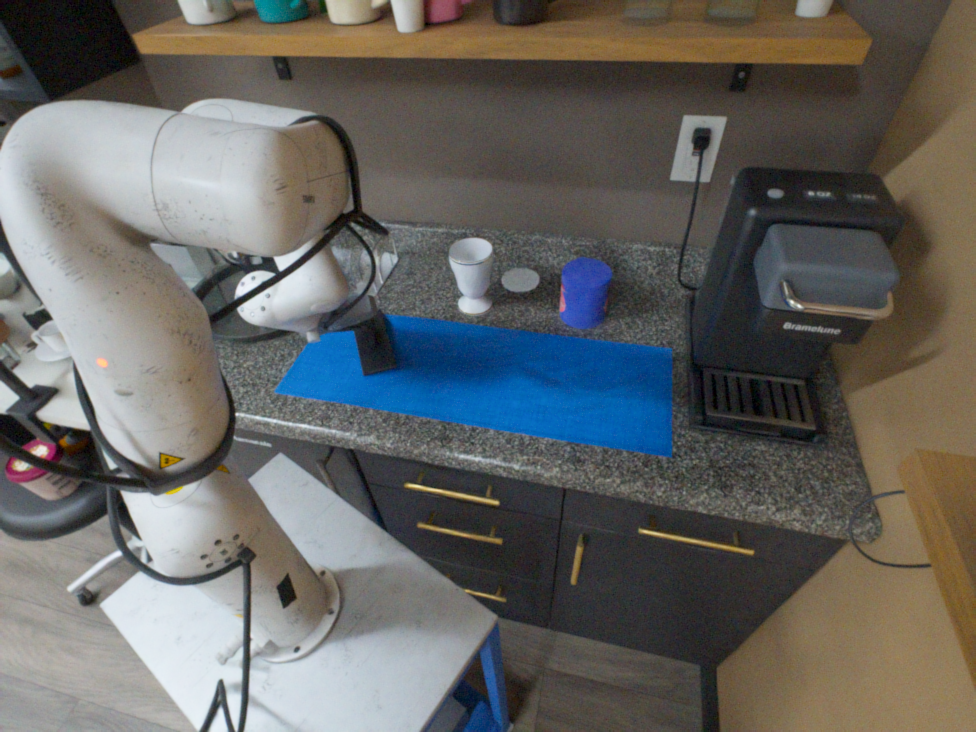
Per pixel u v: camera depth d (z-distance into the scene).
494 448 0.790
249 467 1.087
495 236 1.098
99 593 1.580
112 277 0.308
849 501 0.701
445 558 1.165
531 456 0.776
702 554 0.875
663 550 0.897
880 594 0.659
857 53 0.578
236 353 0.975
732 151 0.886
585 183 0.990
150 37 0.761
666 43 0.614
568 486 0.769
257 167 0.308
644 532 0.804
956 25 0.670
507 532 0.993
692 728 1.268
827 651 0.766
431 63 0.900
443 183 1.062
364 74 0.941
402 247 1.179
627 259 1.062
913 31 0.719
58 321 0.313
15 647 1.482
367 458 0.914
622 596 1.081
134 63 1.012
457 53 0.677
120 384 0.334
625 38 0.620
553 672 1.368
